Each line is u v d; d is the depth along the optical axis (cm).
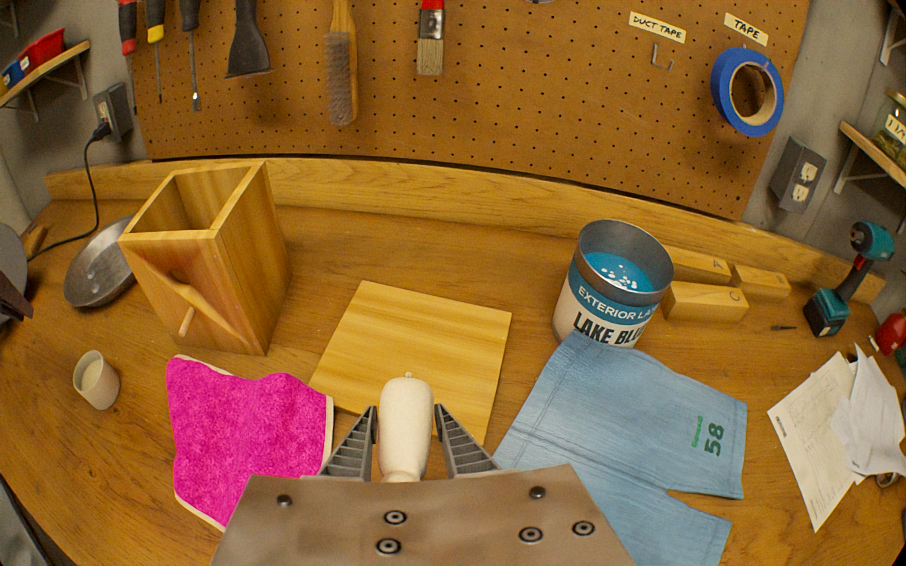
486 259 53.1
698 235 52.1
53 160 58.8
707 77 34.8
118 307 42.8
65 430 27.3
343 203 58.7
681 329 45.7
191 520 25.6
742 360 41.7
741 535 24.7
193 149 53.1
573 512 11.4
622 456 33.0
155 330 41.0
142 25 35.5
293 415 34.1
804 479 27.1
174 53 40.1
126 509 23.8
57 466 23.4
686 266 49.2
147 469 28.0
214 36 38.8
